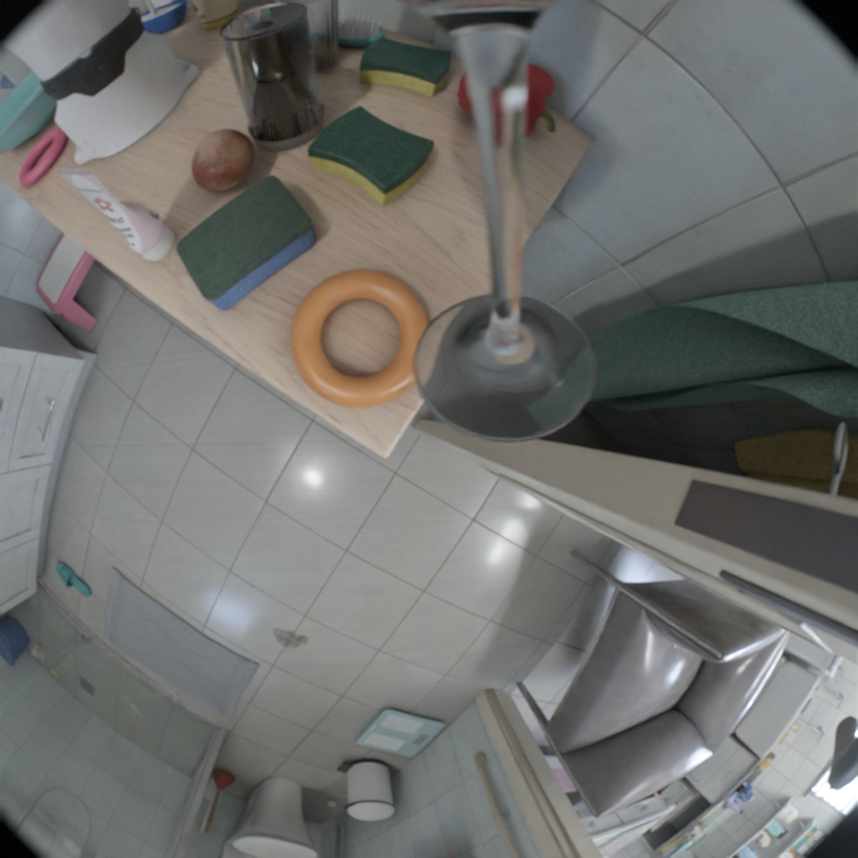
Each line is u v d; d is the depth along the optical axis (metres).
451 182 0.239
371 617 1.031
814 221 0.130
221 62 0.184
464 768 0.866
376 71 0.201
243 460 0.939
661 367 0.479
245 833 0.582
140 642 0.884
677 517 0.115
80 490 0.831
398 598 1.041
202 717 0.935
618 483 0.162
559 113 0.250
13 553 0.534
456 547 1.059
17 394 0.464
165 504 0.901
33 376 0.509
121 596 0.868
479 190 0.243
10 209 0.308
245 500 0.947
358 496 1.001
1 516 0.471
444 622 1.072
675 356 0.450
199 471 0.917
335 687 1.028
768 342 0.273
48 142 0.132
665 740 0.605
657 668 0.680
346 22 0.187
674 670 0.682
